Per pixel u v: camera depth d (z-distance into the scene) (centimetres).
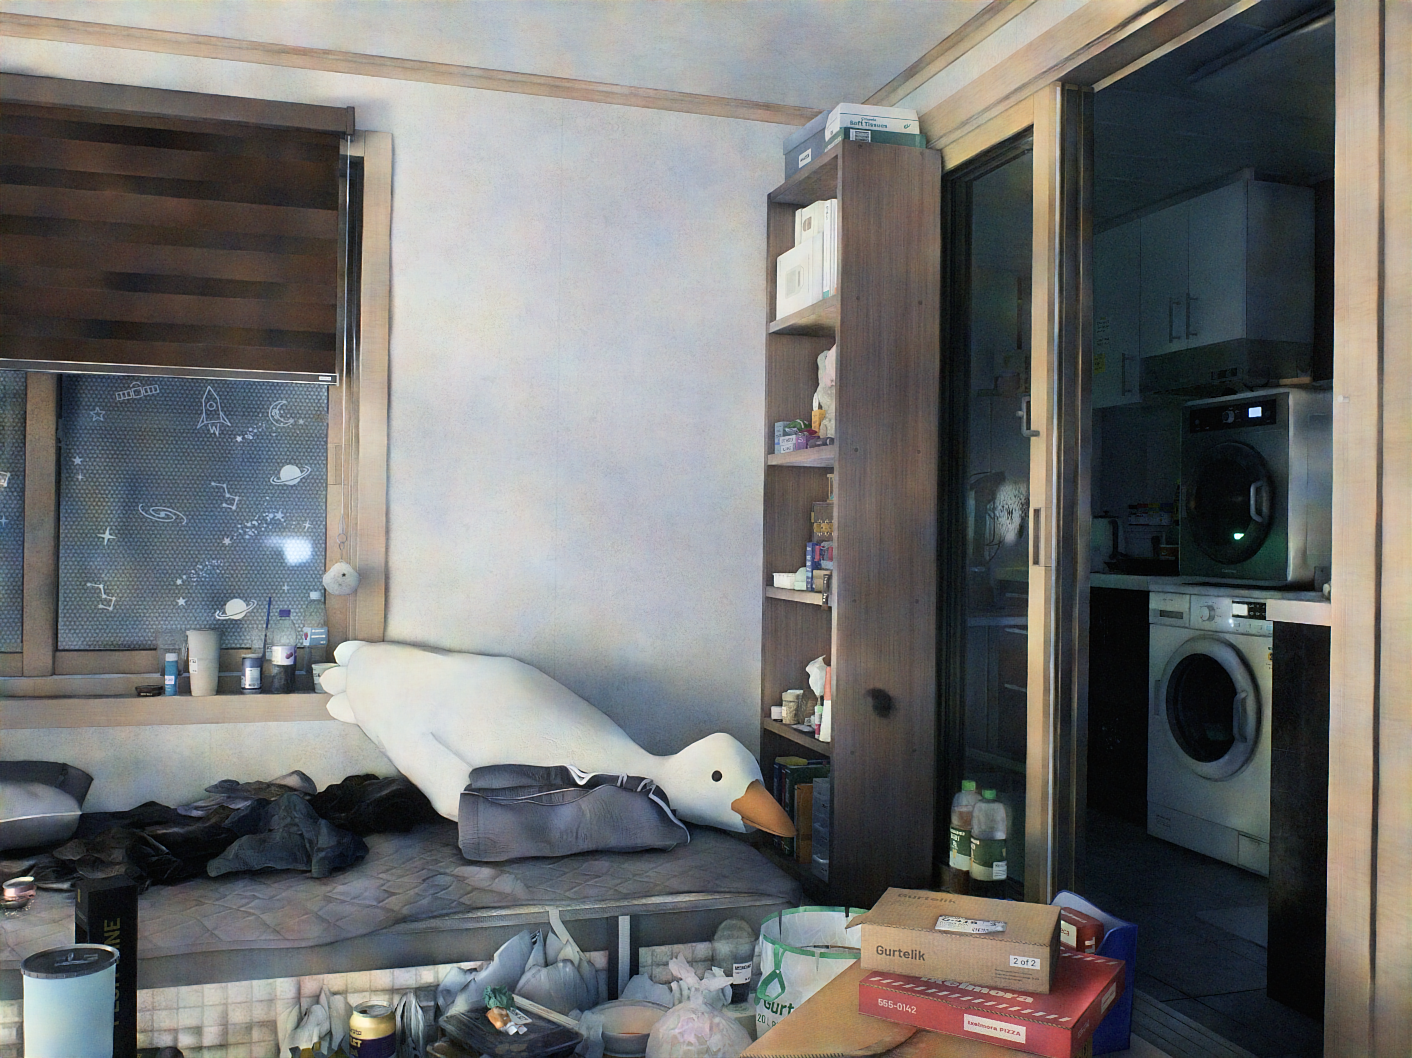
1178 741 389.9
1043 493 285.6
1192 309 450.2
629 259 364.1
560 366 358.1
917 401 327.7
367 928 229.6
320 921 229.6
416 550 346.0
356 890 245.8
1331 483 361.7
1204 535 388.7
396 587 344.4
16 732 316.1
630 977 244.2
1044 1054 165.9
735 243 373.9
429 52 336.2
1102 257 502.9
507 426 353.5
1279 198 430.4
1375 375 191.5
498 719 308.3
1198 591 385.8
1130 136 396.7
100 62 321.9
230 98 323.9
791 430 360.0
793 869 347.0
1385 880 189.5
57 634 331.2
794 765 361.5
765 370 374.5
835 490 322.5
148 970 218.9
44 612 326.8
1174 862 379.9
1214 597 378.7
